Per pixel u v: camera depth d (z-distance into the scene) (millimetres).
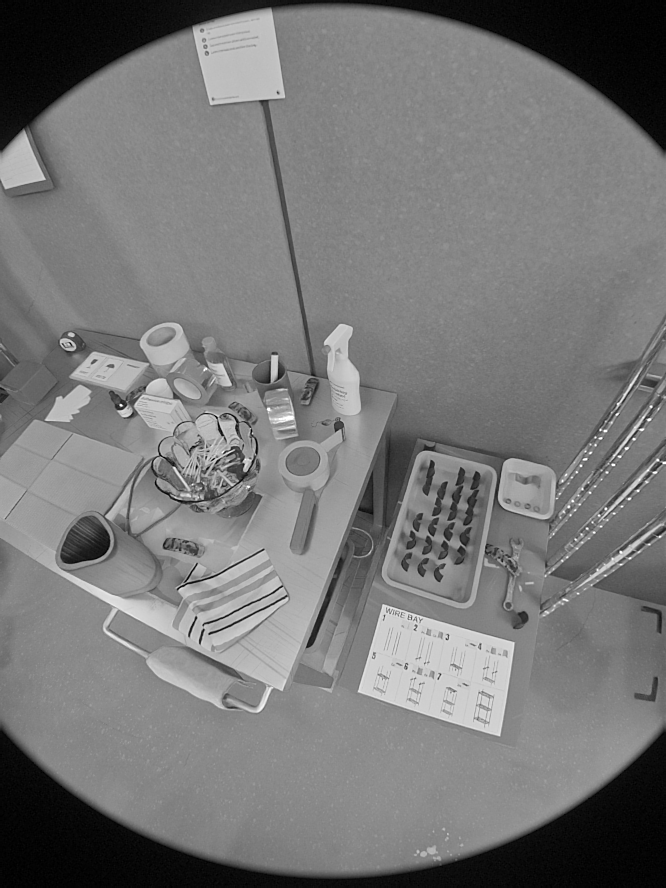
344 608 1389
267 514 805
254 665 638
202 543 778
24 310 1346
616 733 1139
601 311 618
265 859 1022
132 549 656
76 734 1288
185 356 997
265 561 745
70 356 1201
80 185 785
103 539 702
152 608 708
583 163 459
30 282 1177
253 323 969
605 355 680
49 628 1547
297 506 810
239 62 495
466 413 950
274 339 989
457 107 465
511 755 1162
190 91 554
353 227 671
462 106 462
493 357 786
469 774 1145
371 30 414
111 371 1115
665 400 504
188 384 1010
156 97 575
